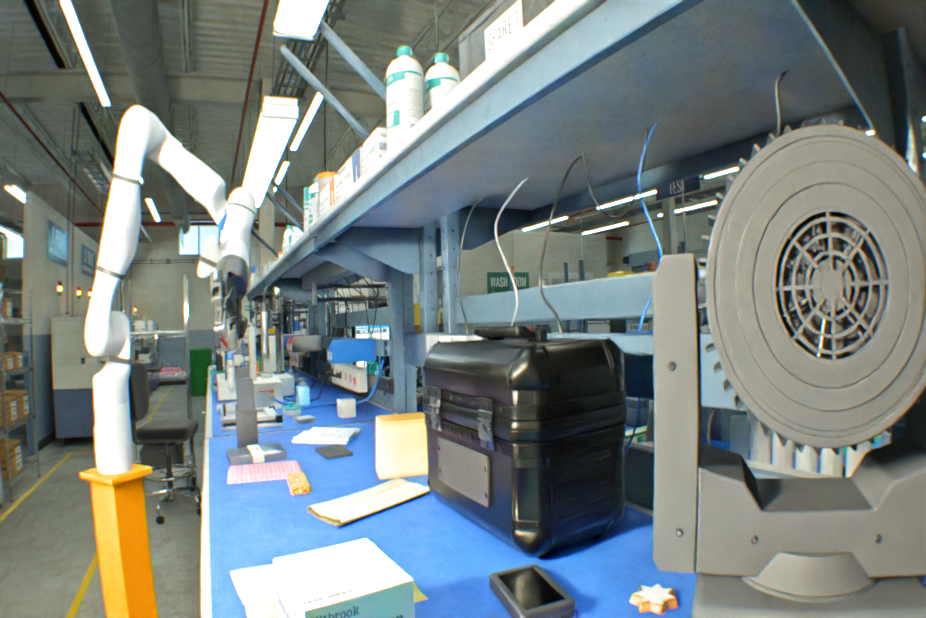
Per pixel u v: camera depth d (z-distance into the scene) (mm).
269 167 2494
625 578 649
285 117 1904
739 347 360
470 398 813
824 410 326
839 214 332
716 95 728
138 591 1115
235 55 7183
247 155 11720
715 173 10525
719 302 370
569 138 942
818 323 340
